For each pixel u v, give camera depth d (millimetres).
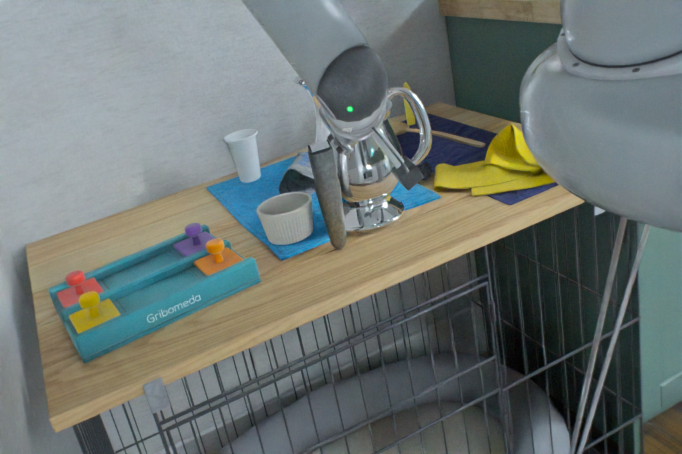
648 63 561
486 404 1609
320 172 1008
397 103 1641
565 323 1585
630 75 560
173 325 959
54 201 1374
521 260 1665
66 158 1363
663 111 518
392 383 1654
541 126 616
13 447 724
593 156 559
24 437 809
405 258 998
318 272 1013
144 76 1384
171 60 1397
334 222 1039
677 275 1391
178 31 1388
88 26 1317
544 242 1559
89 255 1248
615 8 539
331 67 665
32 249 1333
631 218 576
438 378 1656
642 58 557
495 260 1631
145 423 1585
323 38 639
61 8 1290
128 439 1578
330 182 1016
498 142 1220
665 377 1463
